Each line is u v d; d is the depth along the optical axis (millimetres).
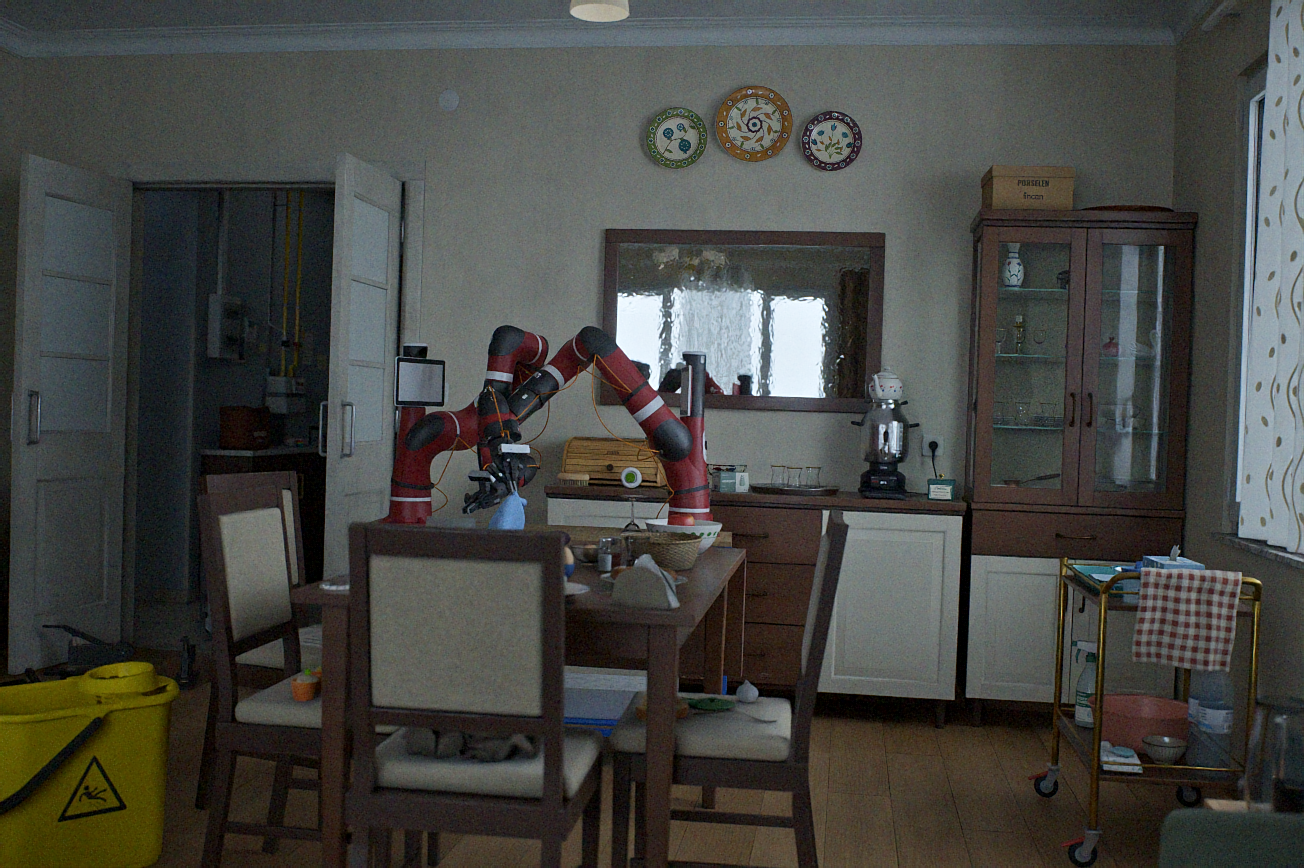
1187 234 4692
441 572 2315
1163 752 3412
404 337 5559
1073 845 3350
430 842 3219
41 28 5658
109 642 5701
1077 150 5142
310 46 5612
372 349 5322
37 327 5192
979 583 4818
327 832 2772
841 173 5285
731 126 5337
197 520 7217
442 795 2403
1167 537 4714
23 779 2893
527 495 5498
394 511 4287
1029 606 4793
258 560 3078
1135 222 4722
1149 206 4732
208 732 3570
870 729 4799
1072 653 4769
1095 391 4748
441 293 5546
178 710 4708
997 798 3959
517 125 5488
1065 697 4775
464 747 2462
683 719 2860
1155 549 4721
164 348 7138
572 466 5149
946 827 3661
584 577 3078
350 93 5600
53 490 5328
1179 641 3218
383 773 2425
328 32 5552
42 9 5372
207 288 7235
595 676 4390
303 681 2881
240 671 3508
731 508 4896
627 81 5415
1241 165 4246
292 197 8295
